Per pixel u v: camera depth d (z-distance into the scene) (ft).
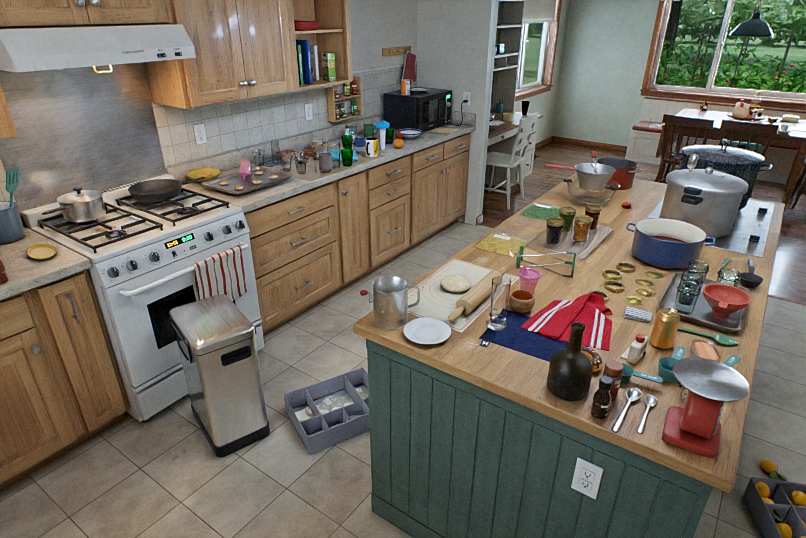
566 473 4.795
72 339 7.236
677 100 22.164
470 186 15.708
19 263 6.889
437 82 15.058
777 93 20.577
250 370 7.560
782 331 10.934
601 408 4.287
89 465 7.693
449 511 6.051
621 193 9.550
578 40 23.653
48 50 6.479
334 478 7.501
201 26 8.477
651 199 9.261
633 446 4.149
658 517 4.387
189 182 9.137
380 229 12.554
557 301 6.008
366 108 13.926
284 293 10.427
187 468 7.651
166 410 8.739
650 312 5.760
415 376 5.508
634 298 6.124
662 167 17.649
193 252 8.105
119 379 8.035
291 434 8.263
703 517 6.953
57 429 7.381
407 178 12.904
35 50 6.375
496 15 13.697
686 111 19.768
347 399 8.972
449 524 6.128
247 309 9.383
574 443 4.612
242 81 9.299
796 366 9.874
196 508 7.046
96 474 7.547
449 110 14.778
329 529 6.772
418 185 13.445
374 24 13.340
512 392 4.673
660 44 22.057
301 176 10.398
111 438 8.172
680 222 7.208
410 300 6.055
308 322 11.170
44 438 7.276
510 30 18.562
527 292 5.914
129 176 9.211
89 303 7.268
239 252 8.567
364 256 12.310
